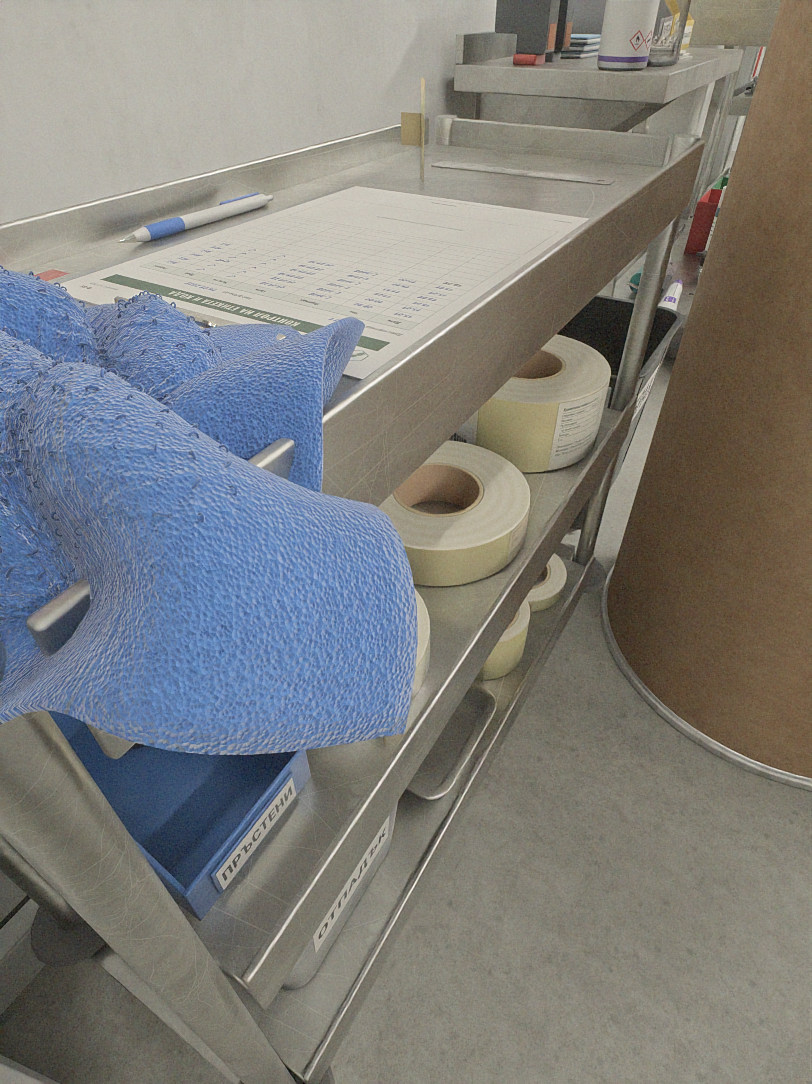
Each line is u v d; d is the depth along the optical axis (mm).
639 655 969
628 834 819
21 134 427
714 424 719
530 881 775
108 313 231
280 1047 510
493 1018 672
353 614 139
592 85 733
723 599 782
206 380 189
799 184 560
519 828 825
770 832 821
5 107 413
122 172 496
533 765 892
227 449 137
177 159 534
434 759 699
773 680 784
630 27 692
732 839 814
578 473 671
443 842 631
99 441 122
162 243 420
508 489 575
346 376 261
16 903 664
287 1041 513
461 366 274
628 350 728
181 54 505
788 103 564
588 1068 640
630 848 805
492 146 675
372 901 593
